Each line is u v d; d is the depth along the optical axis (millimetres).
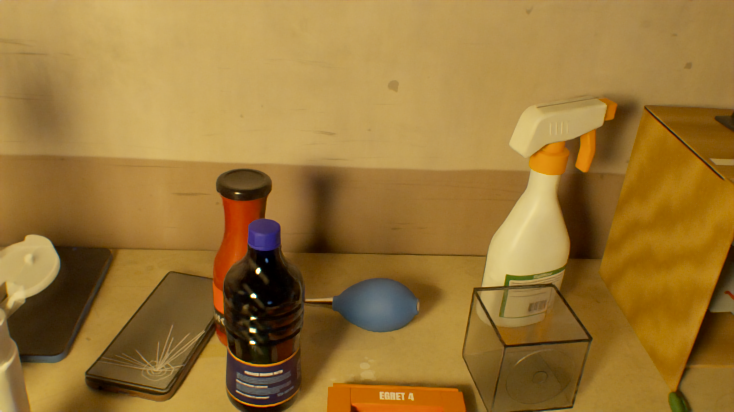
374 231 814
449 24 703
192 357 632
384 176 780
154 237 796
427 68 724
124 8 672
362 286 681
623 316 746
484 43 715
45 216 772
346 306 682
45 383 603
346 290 691
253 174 605
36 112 715
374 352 668
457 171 784
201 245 805
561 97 750
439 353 673
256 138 747
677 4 711
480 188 797
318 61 711
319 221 802
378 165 773
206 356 646
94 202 769
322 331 688
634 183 732
